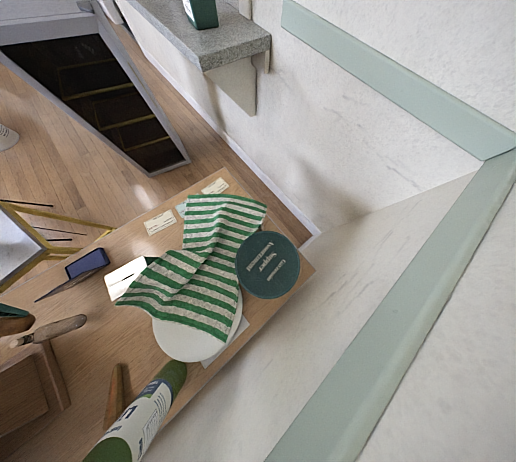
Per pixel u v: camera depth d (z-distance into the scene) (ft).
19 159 4.076
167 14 1.594
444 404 0.344
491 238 0.588
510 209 0.635
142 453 0.646
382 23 1.006
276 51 1.701
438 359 0.412
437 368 0.399
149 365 1.089
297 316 1.132
